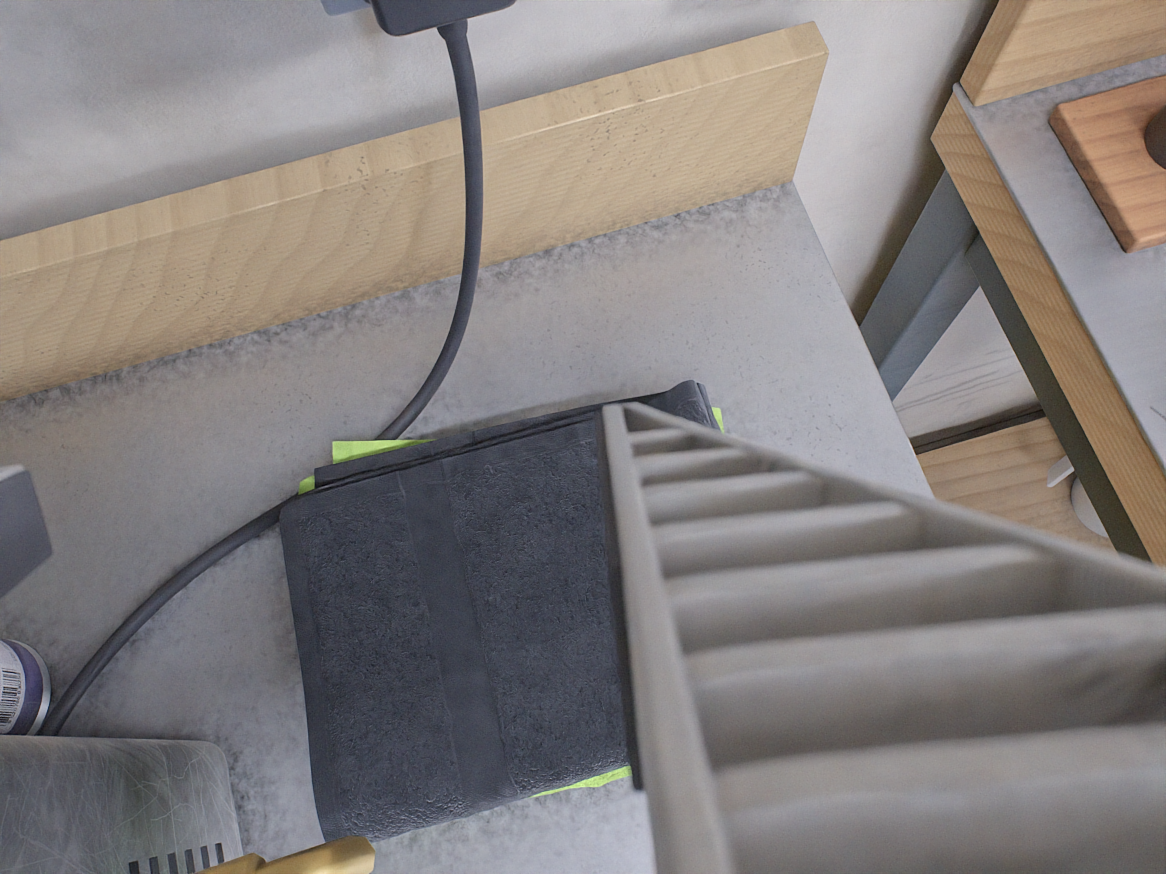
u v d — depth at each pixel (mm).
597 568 362
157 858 284
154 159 364
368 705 346
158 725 379
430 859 356
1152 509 393
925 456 1157
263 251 385
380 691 348
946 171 499
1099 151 414
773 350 424
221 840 332
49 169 354
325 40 334
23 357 407
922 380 956
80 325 397
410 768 333
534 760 335
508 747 337
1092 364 406
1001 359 968
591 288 440
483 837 358
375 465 392
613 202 426
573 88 371
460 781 332
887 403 412
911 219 604
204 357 438
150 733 378
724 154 416
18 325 384
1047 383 471
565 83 391
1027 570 50
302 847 360
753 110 392
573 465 378
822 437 408
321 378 431
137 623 388
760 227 447
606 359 427
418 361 431
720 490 69
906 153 525
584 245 449
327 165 364
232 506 411
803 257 440
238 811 366
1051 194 422
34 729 378
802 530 60
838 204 557
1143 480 394
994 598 51
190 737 377
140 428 427
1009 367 1006
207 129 358
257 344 439
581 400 420
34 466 423
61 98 325
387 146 366
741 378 420
